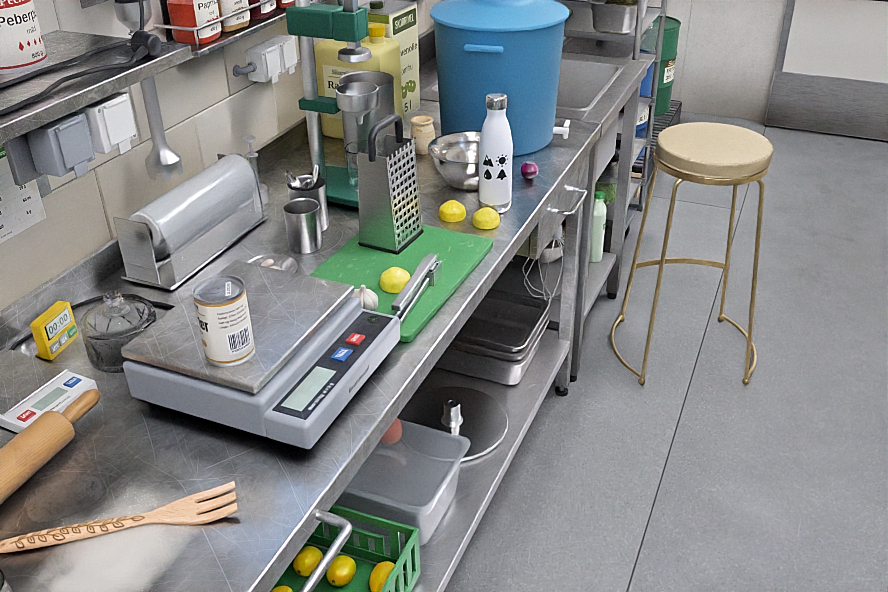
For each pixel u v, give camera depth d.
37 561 1.059
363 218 1.677
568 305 2.568
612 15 2.870
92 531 1.085
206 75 1.836
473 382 2.463
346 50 1.766
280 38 2.021
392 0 2.299
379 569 1.811
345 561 1.832
